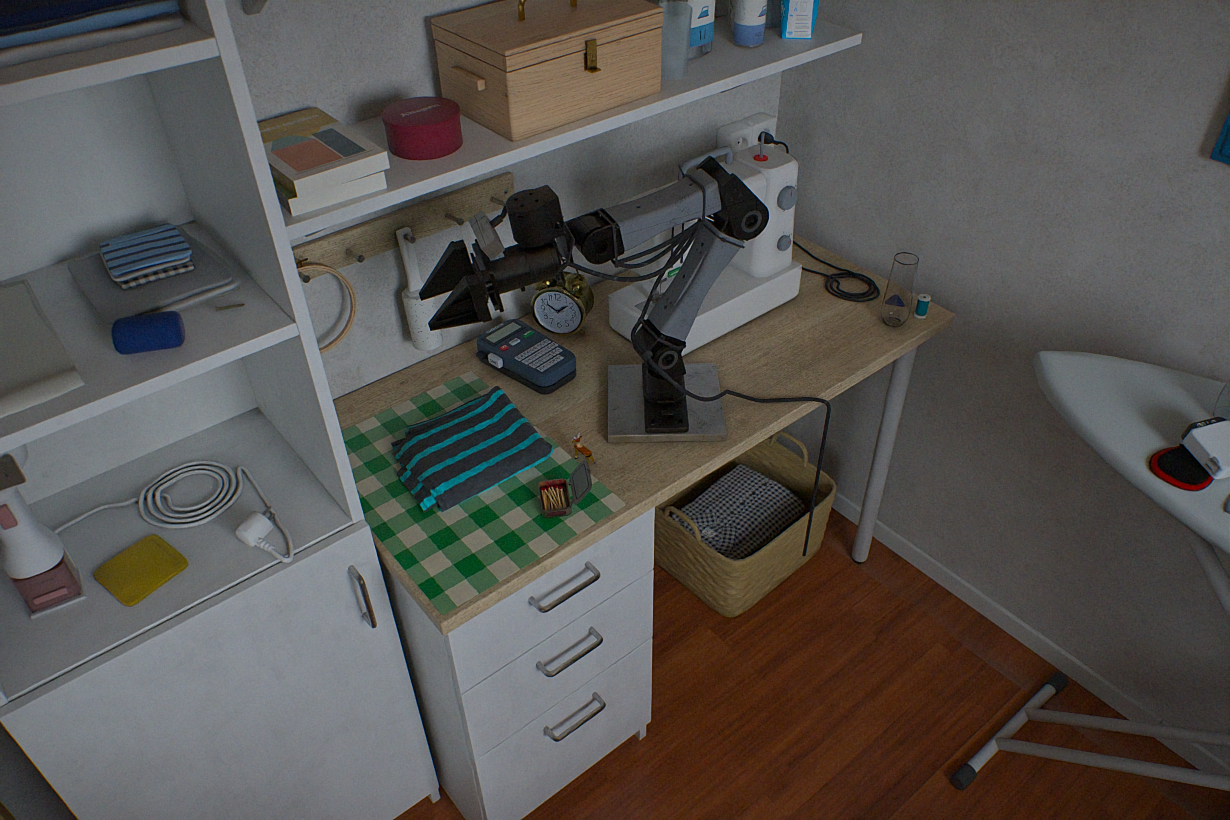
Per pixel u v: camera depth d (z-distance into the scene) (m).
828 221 2.106
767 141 2.020
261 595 1.290
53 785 1.222
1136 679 1.965
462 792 1.762
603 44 1.406
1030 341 1.822
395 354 1.734
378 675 1.542
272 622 1.329
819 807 1.872
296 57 1.348
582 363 1.763
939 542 2.259
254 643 1.327
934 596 2.277
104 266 1.206
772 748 1.973
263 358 1.372
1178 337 1.589
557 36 1.346
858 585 2.307
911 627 2.207
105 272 1.193
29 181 1.185
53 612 1.238
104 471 1.448
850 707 2.045
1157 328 1.611
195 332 1.122
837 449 2.412
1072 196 1.632
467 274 1.392
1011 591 2.140
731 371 1.737
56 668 1.170
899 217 1.945
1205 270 1.508
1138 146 1.509
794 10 1.686
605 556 1.507
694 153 1.981
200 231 1.315
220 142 1.062
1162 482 1.299
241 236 1.169
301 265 1.475
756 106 2.033
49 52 0.875
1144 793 1.885
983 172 1.748
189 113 1.117
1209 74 1.387
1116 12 1.451
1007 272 1.798
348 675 1.493
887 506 2.353
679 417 1.596
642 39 1.450
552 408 1.661
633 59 1.458
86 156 1.213
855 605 2.259
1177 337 1.590
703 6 1.596
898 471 2.268
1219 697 1.824
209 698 1.324
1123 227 1.584
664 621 2.231
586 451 1.530
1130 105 1.493
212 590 1.263
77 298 1.185
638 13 1.423
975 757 1.921
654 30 1.457
